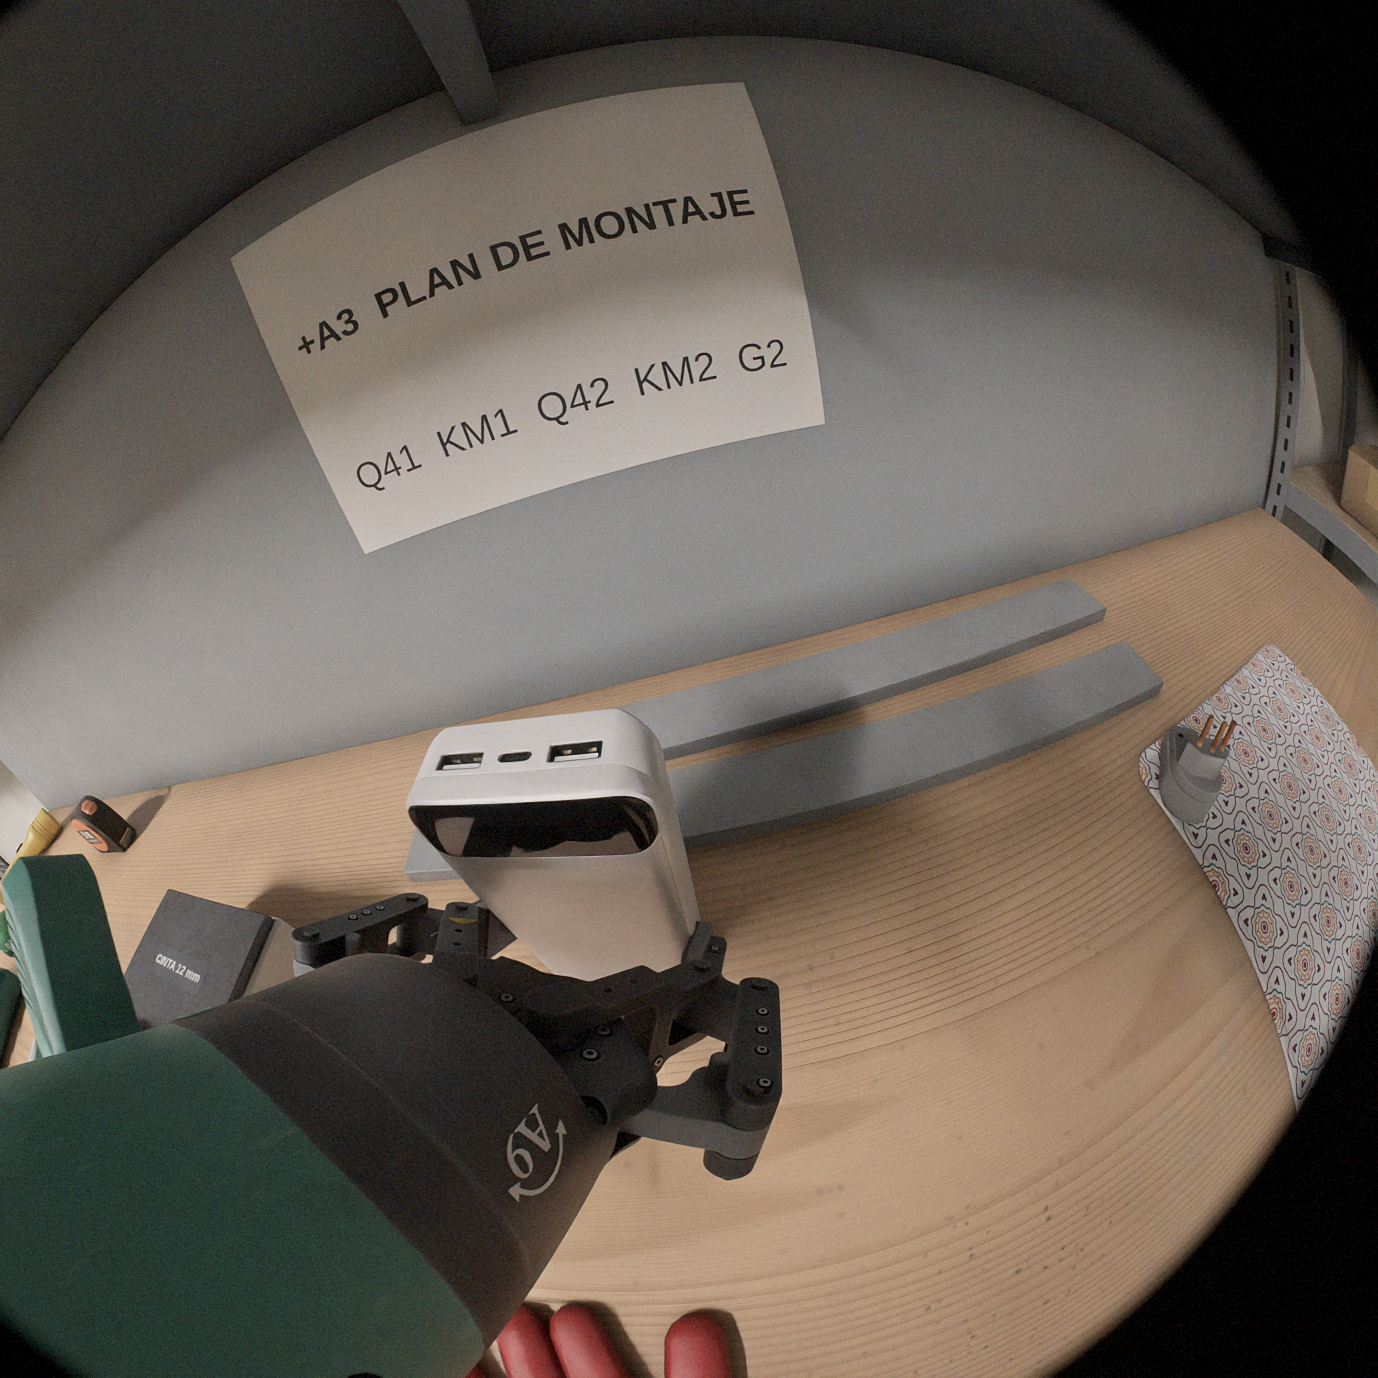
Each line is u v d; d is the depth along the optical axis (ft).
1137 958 0.317
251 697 1.242
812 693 0.936
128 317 0.626
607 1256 0.335
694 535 0.977
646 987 0.365
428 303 0.705
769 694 0.975
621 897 0.449
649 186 0.579
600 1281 0.305
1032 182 0.395
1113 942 0.361
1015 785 0.638
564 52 0.411
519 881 0.457
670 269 0.671
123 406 0.742
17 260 0.261
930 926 0.547
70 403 0.707
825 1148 0.376
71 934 0.171
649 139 0.523
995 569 0.987
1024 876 0.522
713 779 0.861
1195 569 0.695
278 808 1.231
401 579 1.036
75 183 0.224
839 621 1.096
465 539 0.984
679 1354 0.181
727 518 0.953
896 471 0.866
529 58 0.415
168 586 1.023
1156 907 0.343
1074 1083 0.260
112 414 0.748
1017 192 0.427
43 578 0.975
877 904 0.611
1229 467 0.601
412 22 0.211
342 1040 0.174
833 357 0.742
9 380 0.520
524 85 0.458
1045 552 0.942
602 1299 0.281
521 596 1.065
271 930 0.701
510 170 0.563
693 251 0.648
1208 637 0.553
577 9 0.292
